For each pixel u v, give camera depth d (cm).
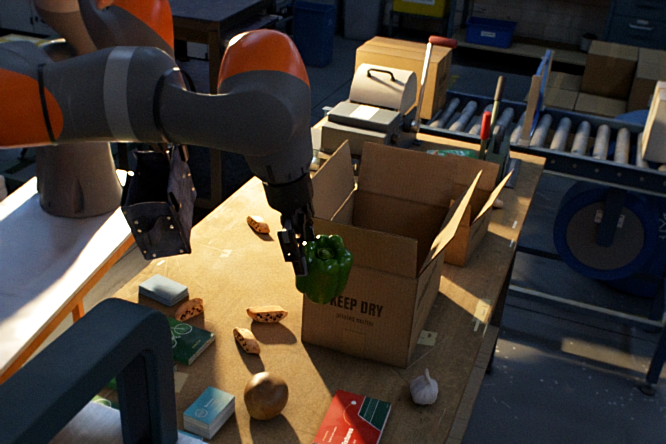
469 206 173.3
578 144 266.6
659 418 270.6
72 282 173.3
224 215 202.0
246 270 178.3
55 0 171.0
